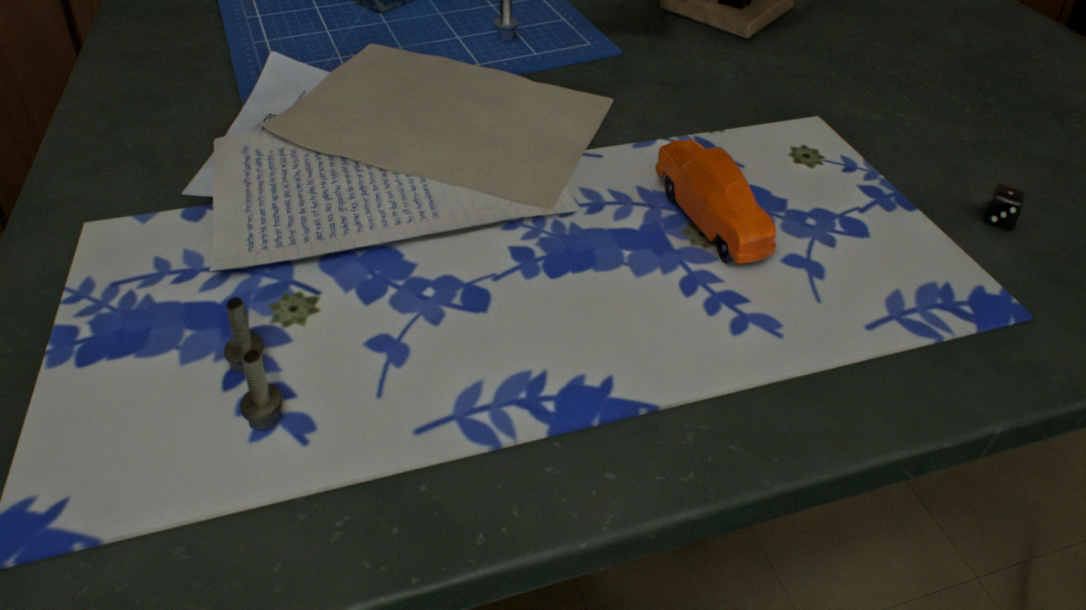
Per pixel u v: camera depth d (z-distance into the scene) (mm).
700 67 605
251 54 592
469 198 453
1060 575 1166
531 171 476
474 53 605
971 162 508
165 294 384
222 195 449
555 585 1130
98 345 357
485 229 433
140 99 539
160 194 453
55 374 342
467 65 587
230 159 482
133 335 362
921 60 627
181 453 313
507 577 284
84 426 321
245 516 294
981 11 712
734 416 339
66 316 370
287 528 291
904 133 535
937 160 509
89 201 446
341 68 572
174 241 416
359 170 474
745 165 493
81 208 440
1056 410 348
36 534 284
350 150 491
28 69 957
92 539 283
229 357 340
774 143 515
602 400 341
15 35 936
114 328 365
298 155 488
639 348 366
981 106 569
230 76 569
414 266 407
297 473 307
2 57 943
